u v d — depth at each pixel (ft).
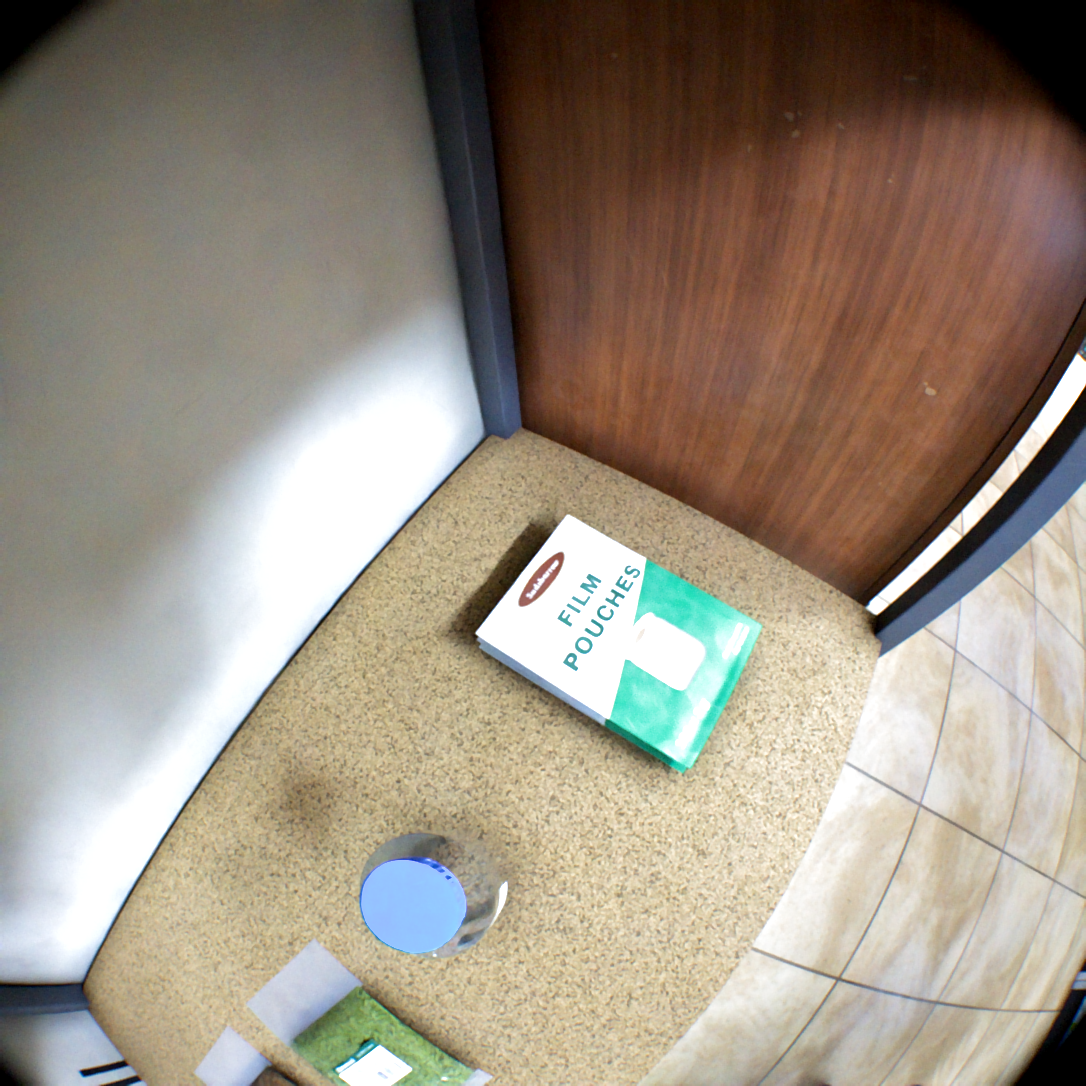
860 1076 0.756
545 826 1.192
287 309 0.902
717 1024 1.213
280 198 0.695
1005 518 0.703
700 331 1.156
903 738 1.755
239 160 0.551
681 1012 0.847
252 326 0.849
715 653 1.256
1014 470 2.554
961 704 1.760
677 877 1.078
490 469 1.826
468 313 1.417
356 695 1.419
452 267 1.270
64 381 0.513
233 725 1.398
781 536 1.564
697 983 0.893
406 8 0.477
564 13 0.495
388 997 0.927
